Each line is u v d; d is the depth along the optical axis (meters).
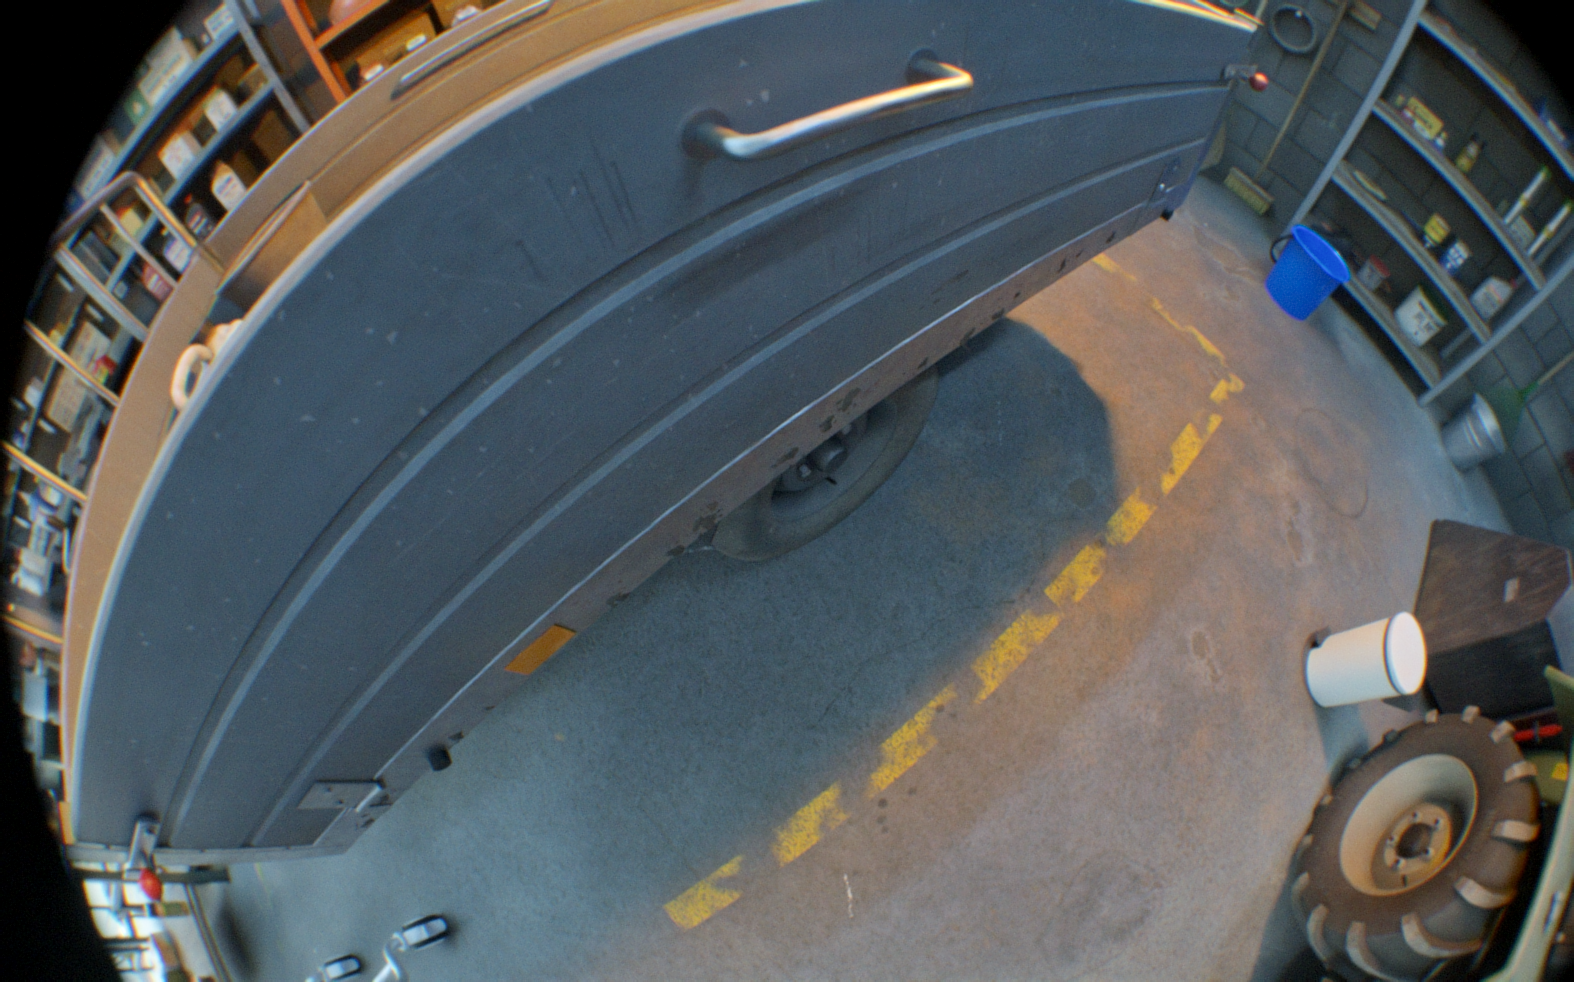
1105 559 0.942
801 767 0.828
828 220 0.271
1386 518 0.947
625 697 0.874
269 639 0.159
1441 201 0.661
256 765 0.174
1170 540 0.951
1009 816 0.783
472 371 0.185
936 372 0.747
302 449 0.131
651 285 0.227
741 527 0.676
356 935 0.611
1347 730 0.761
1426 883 0.289
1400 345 1.069
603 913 0.720
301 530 0.150
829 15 0.151
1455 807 0.364
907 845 0.774
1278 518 0.960
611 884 0.744
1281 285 1.175
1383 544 0.920
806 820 0.795
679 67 0.139
